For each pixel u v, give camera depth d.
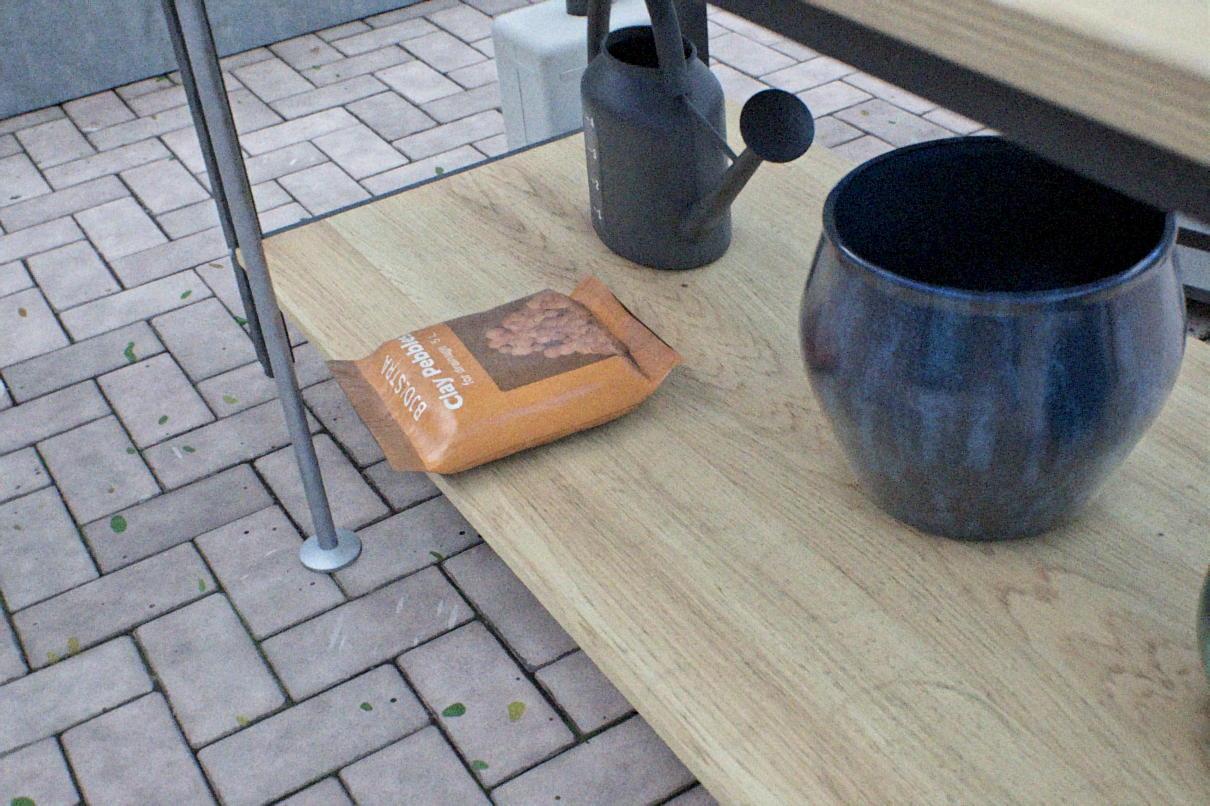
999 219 1.335
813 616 1.178
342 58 2.833
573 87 2.029
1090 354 1.083
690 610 1.196
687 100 1.543
